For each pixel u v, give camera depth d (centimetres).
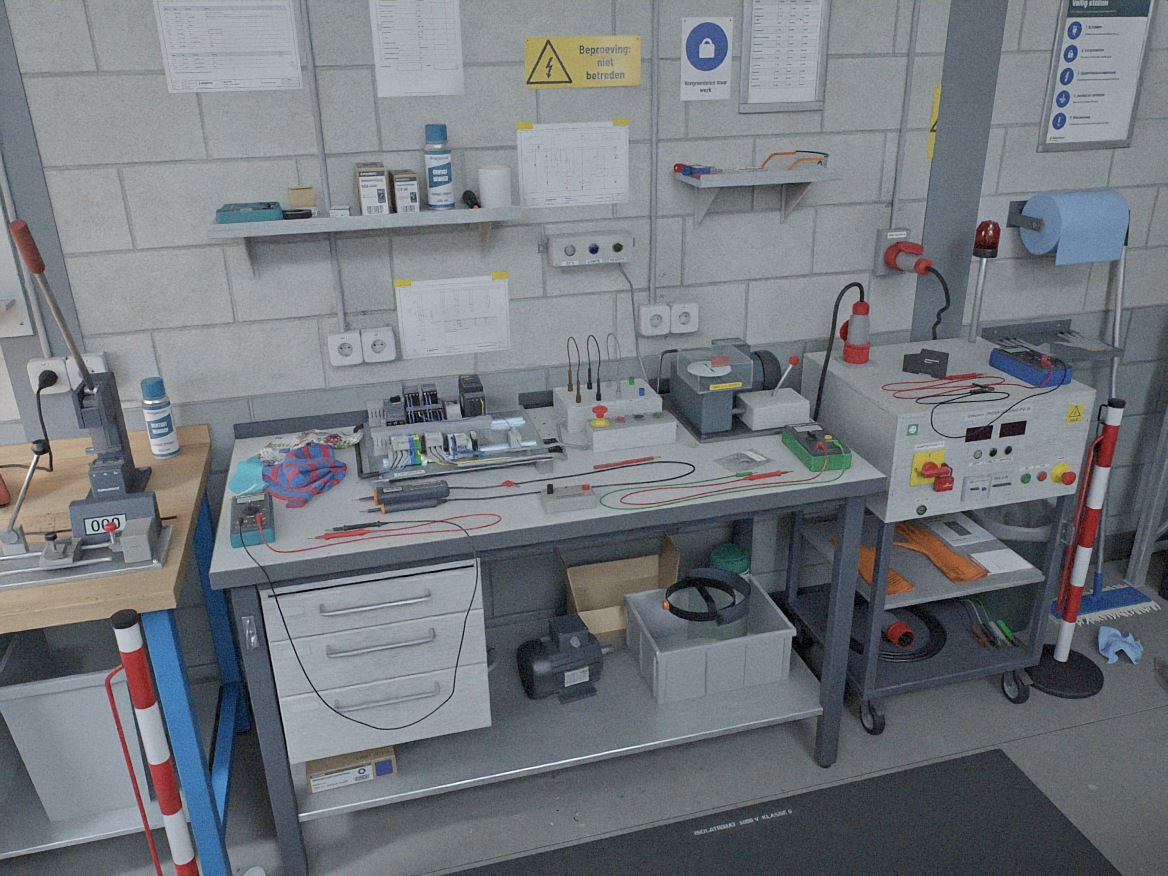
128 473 215.7
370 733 213.2
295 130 225.3
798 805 245.5
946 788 250.2
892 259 272.3
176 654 190.0
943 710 279.4
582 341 265.3
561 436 242.7
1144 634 312.7
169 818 185.4
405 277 245.4
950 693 286.5
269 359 244.1
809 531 291.7
